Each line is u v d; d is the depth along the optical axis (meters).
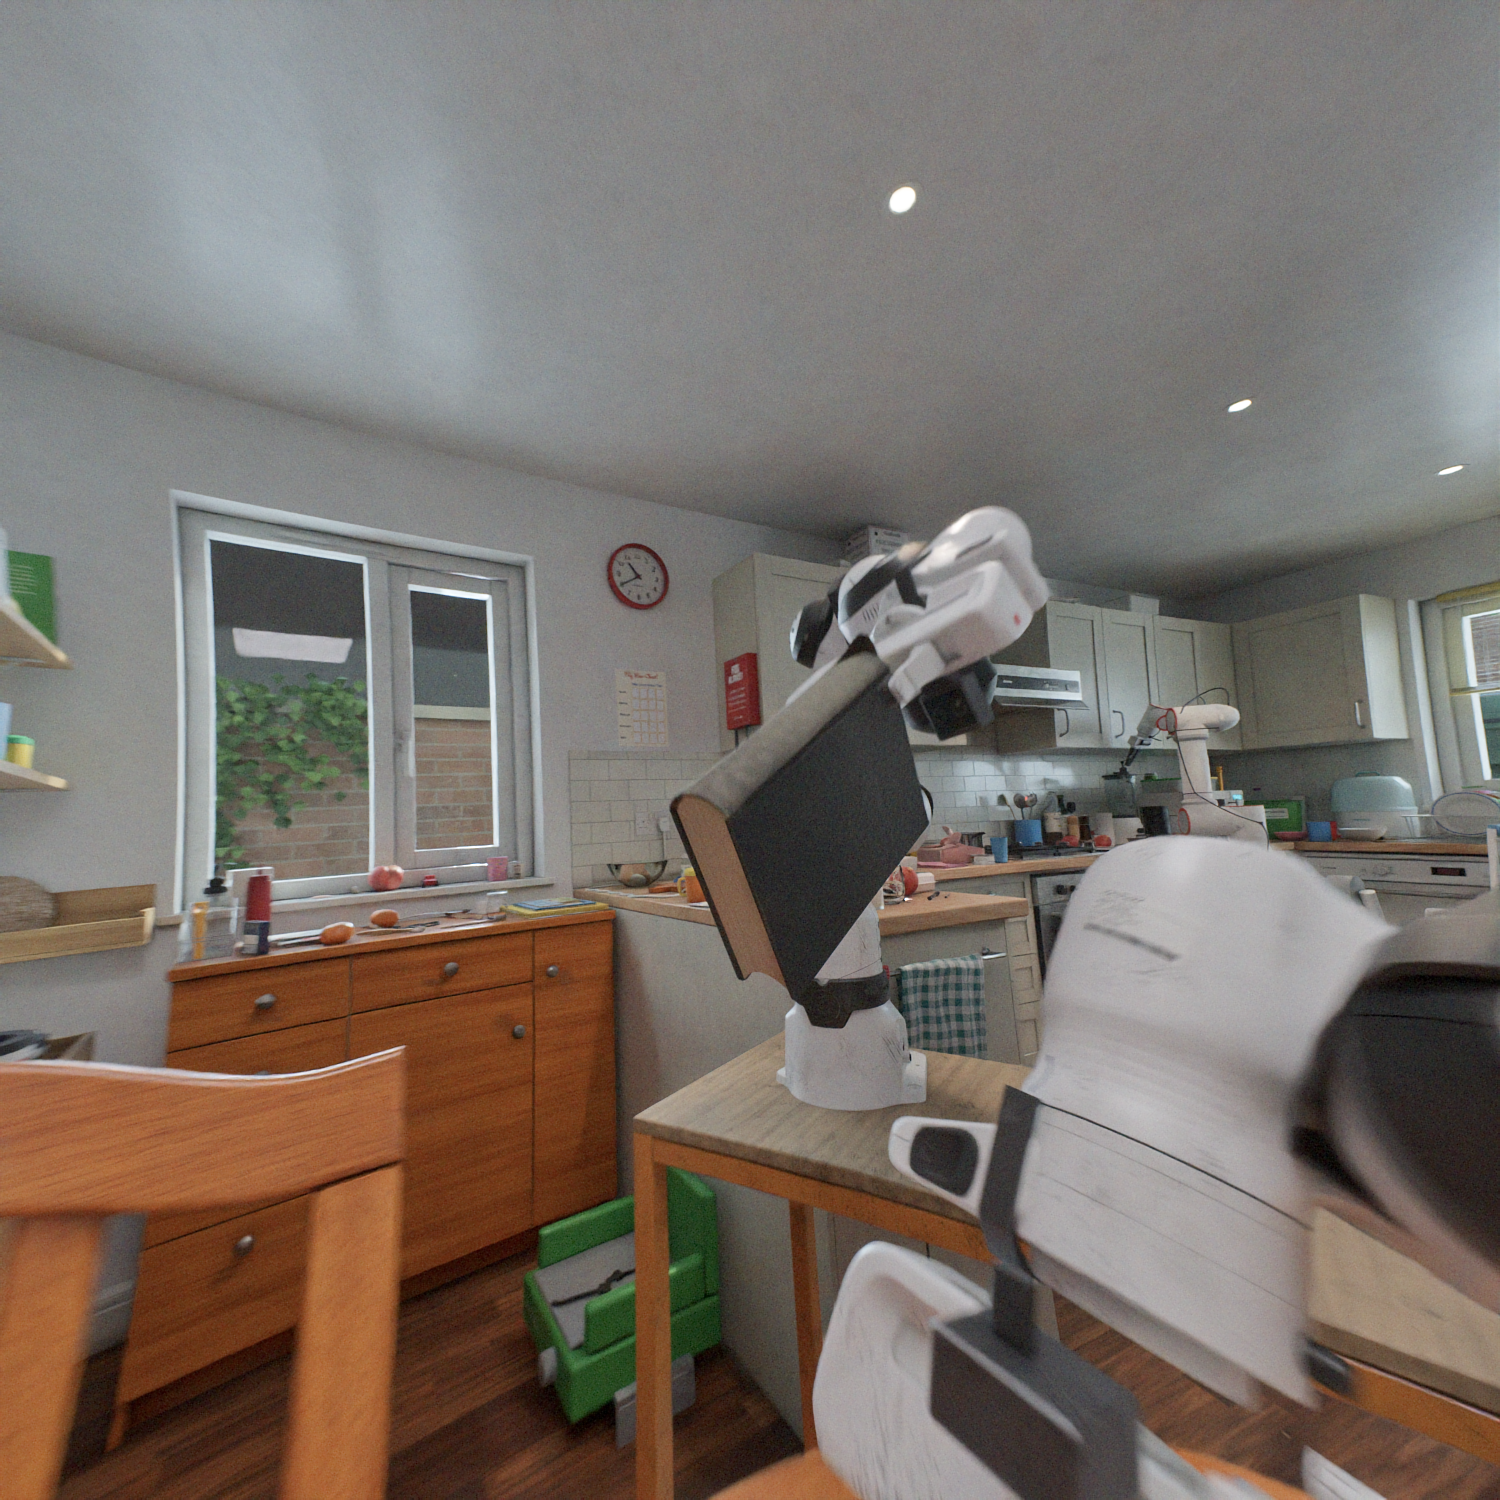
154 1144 0.392
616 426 2.381
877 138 1.513
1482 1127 0.197
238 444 2.238
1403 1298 0.574
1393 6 1.460
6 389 2.030
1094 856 3.138
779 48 1.357
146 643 2.085
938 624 0.504
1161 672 4.028
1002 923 1.696
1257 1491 0.267
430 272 1.776
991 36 1.377
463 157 1.516
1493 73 1.616
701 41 1.340
